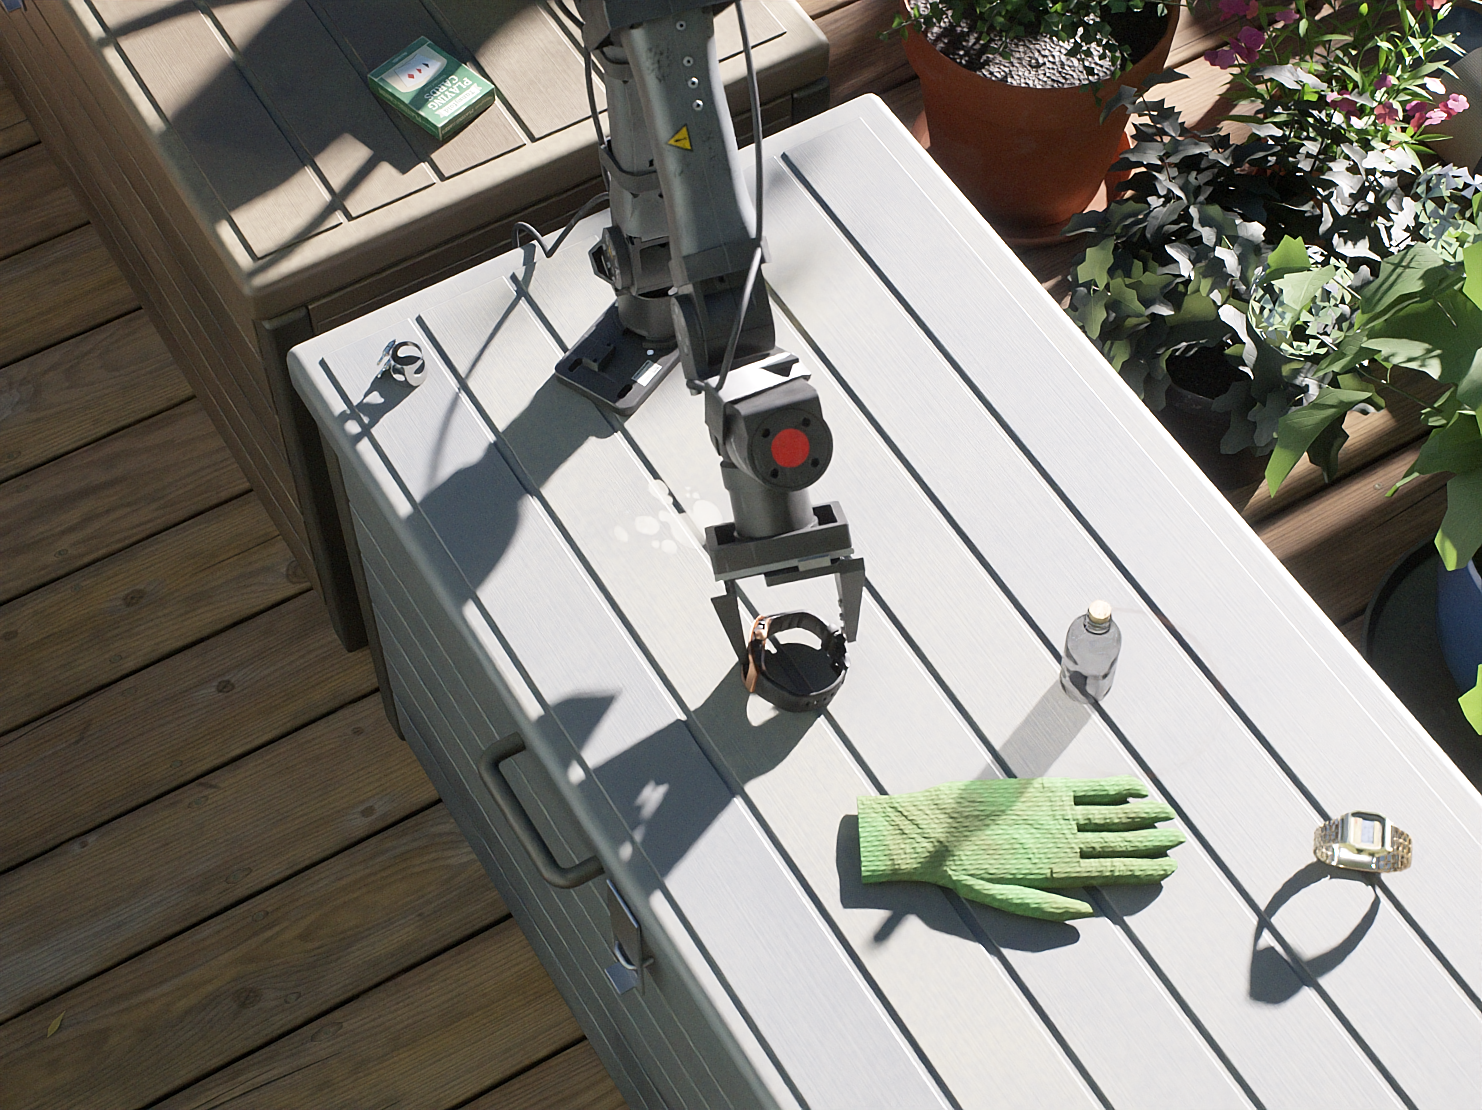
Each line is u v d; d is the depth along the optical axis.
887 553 1.969
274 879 2.465
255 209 2.160
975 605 1.943
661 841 1.832
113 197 2.632
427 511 1.990
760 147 1.726
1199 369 2.600
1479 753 2.456
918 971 1.777
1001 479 2.009
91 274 2.881
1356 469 2.746
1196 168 2.590
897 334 2.088
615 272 1.985
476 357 2.074
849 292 2.113
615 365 2.056
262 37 2.272
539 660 1.915
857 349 2.080
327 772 2.530
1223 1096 1.727
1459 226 2.097
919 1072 1.735
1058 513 1.991
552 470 2.012
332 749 2.544
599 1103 2.340
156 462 2.737
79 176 2.791
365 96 2.233
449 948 2.436
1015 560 1.966
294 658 2.603
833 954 1.783
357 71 2.253
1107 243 2.414
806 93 2.327
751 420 1.713
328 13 2.289
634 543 1.974
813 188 2.176
